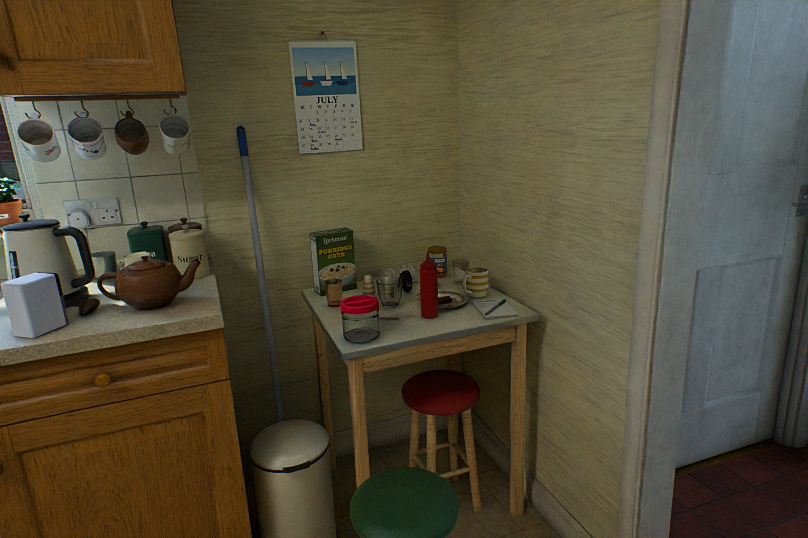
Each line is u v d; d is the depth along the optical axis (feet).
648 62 3.998
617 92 4.313
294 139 6.207
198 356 4.520
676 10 3.691
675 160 3.907
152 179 5.766
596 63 4.486
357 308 4.885
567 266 5.205
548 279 5.526
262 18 5.788
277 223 6.373
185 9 5.522
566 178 5.038
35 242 4.548
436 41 6.520
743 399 7.029
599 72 4.468
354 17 6.117
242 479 4.934
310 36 6.000
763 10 5.607
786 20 5.747
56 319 4.249
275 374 6.270
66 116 5.367
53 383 4.177
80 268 5.735
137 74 4.605
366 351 4.913
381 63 6.349
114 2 4.434
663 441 4.616
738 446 7.231
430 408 5.699
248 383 6.735
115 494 4.559
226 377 4.643
